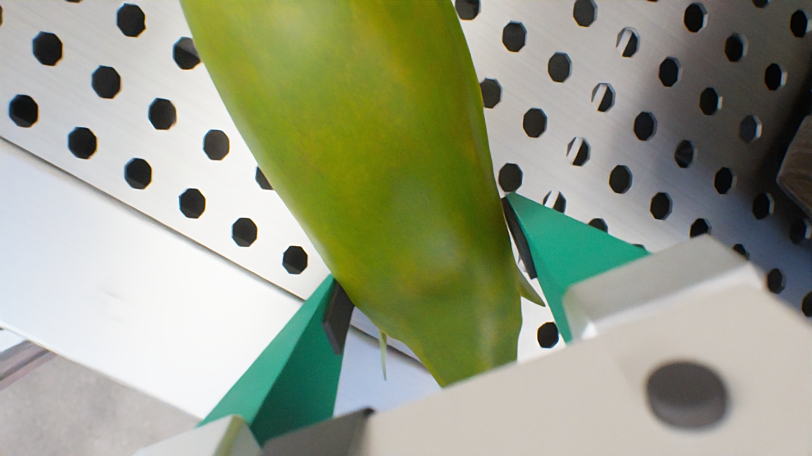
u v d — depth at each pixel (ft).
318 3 0.281
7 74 0.486
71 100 0.495
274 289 0.540
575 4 1.285
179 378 0.538
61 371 3.391
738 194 0.586
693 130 0.571
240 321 0.538
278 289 0.542
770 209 0.598
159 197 0.515
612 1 0.543
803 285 0.610
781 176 0.536
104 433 3.472
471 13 1.259
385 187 0.335
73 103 0.496
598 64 0.550
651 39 0.553
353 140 0.315
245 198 0.525
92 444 3.471
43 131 0.496
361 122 0.310
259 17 0.282
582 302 0.200
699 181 0.579
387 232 0.353
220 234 0.526
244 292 0.535
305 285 0.542
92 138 1.040
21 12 0.481
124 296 0.521
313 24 0.284
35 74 0.489
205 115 0.511
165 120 1.507
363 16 0.290
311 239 0.391
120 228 0.513
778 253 0.601
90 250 0.512
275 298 0.539
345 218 0.350
